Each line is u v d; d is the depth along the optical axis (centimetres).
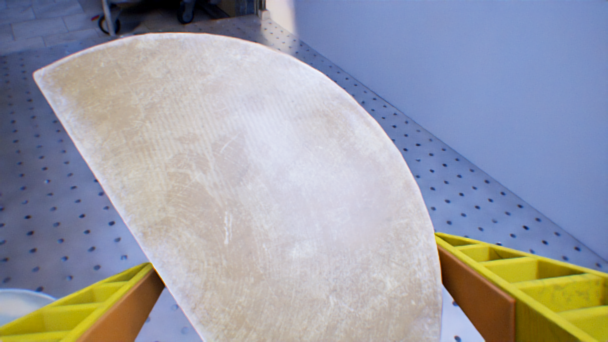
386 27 60.9
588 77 39.4
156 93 11.0
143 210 10.0
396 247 10.0
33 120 55.5
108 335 8.2
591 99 39.8
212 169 10.3
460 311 37.5
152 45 11.5
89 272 37.9
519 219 47.4
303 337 9.3
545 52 42.2
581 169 42.7
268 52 11.5
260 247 9.8
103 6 220.1
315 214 10.1
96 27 255.4
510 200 49.8
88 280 37.2
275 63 11.4
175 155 10.5
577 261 43.1
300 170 10.4
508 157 49.9
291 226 10.0
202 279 9.5
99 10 277.7
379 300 9.6
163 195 10.1
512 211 48.3
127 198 10.1
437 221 46.2
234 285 9.5
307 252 9.8
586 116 40.7
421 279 9.8
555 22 40.4
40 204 43.9
